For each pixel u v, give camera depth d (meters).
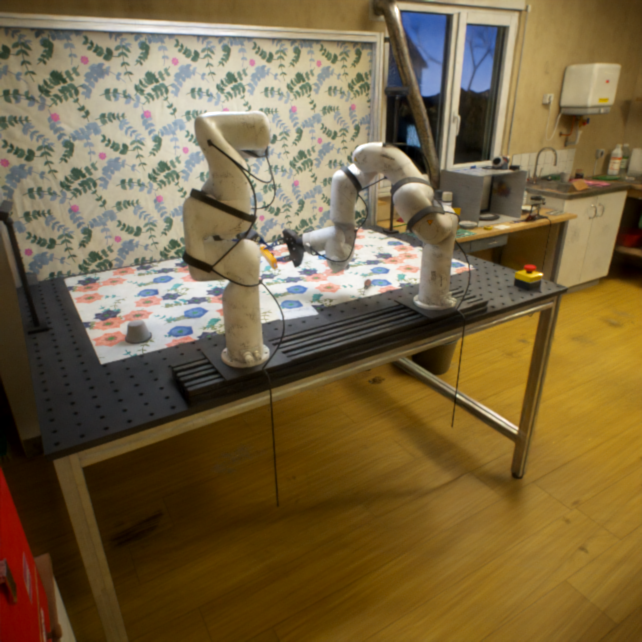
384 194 3.445
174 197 2.185
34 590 0.777
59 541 1.966
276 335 1.537
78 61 1.832
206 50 2.045
